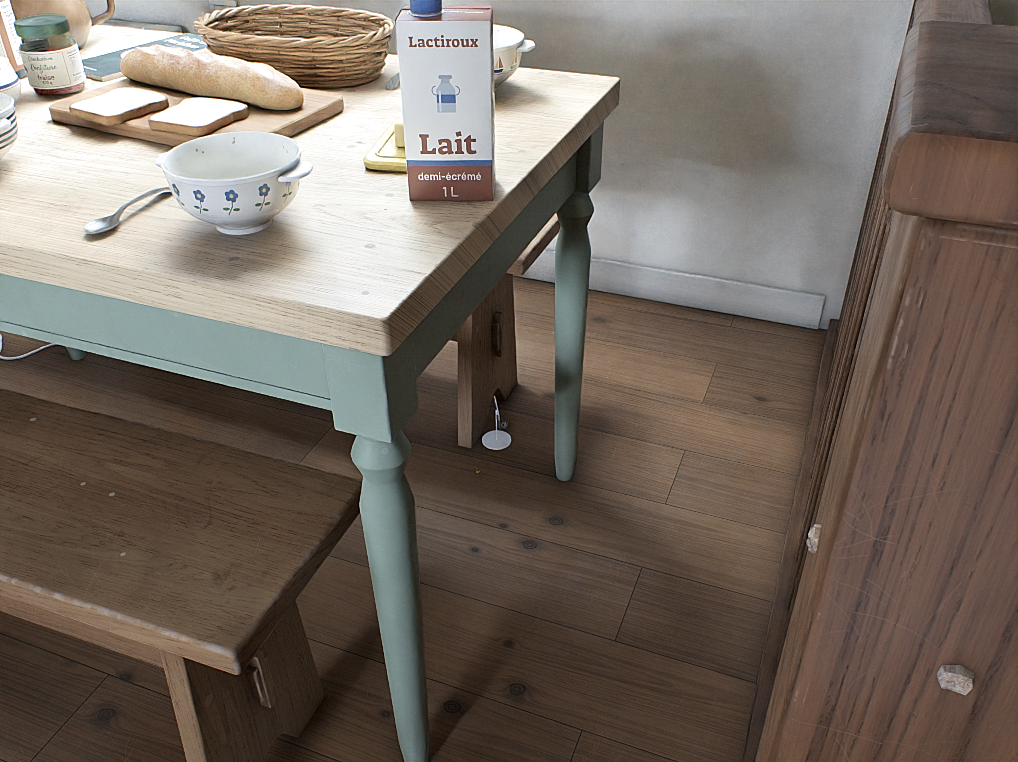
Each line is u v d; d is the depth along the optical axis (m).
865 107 1.880
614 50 2.008
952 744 0.289
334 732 1.297
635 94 2.044
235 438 1.859
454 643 1.425
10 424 1.158
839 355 1.529
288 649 1.206
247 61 1.310
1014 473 0.230
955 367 0.221
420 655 1.111
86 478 1.069
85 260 0.876
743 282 2.195
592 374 2.035
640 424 1.882
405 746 1.208
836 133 1.929
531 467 1.773
